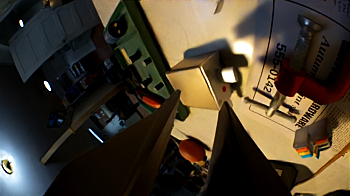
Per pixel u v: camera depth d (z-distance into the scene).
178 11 0.096
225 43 0.089
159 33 0.133
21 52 0.745
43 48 1.101
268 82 0.081
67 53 3.264
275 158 0.121
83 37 2.731
